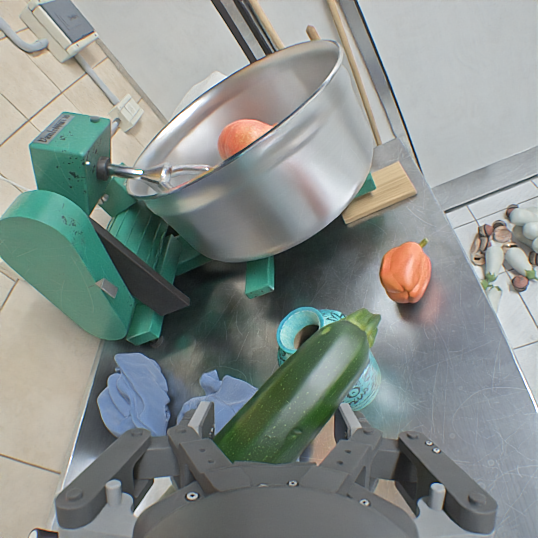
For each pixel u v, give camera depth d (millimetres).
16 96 775
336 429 186
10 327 605
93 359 751
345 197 551
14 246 475
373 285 582
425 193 643
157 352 768
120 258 605
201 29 1142
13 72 785
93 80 1068
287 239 557
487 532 90
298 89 739
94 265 532
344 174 531
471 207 1674
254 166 462
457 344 448
